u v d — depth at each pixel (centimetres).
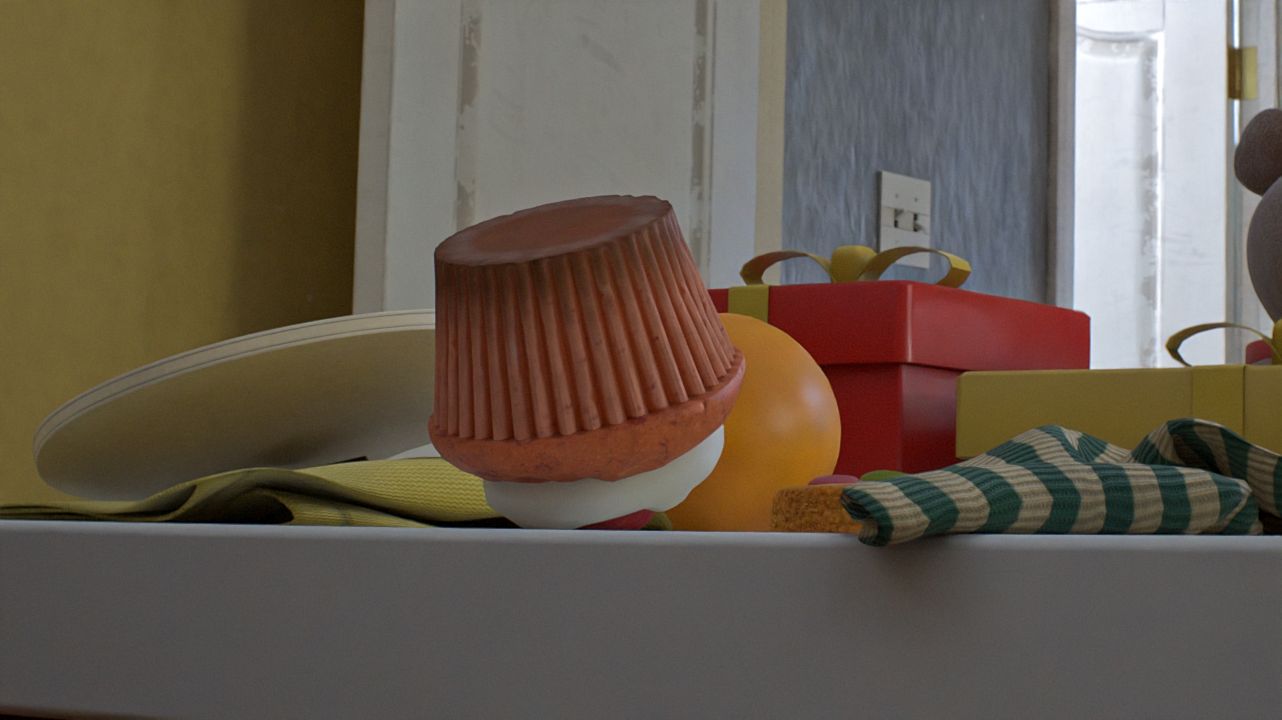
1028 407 100.5
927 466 106.5
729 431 81.2
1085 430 99.3
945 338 107.2
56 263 263.4
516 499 66.4
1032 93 407.9
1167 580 49.5
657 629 55.7
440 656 58.8
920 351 105.7
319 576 60.9
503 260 64.8
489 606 58.2
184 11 277.8
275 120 287.2
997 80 400.3
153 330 272.7
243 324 282.3
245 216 283.3
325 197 292.5
